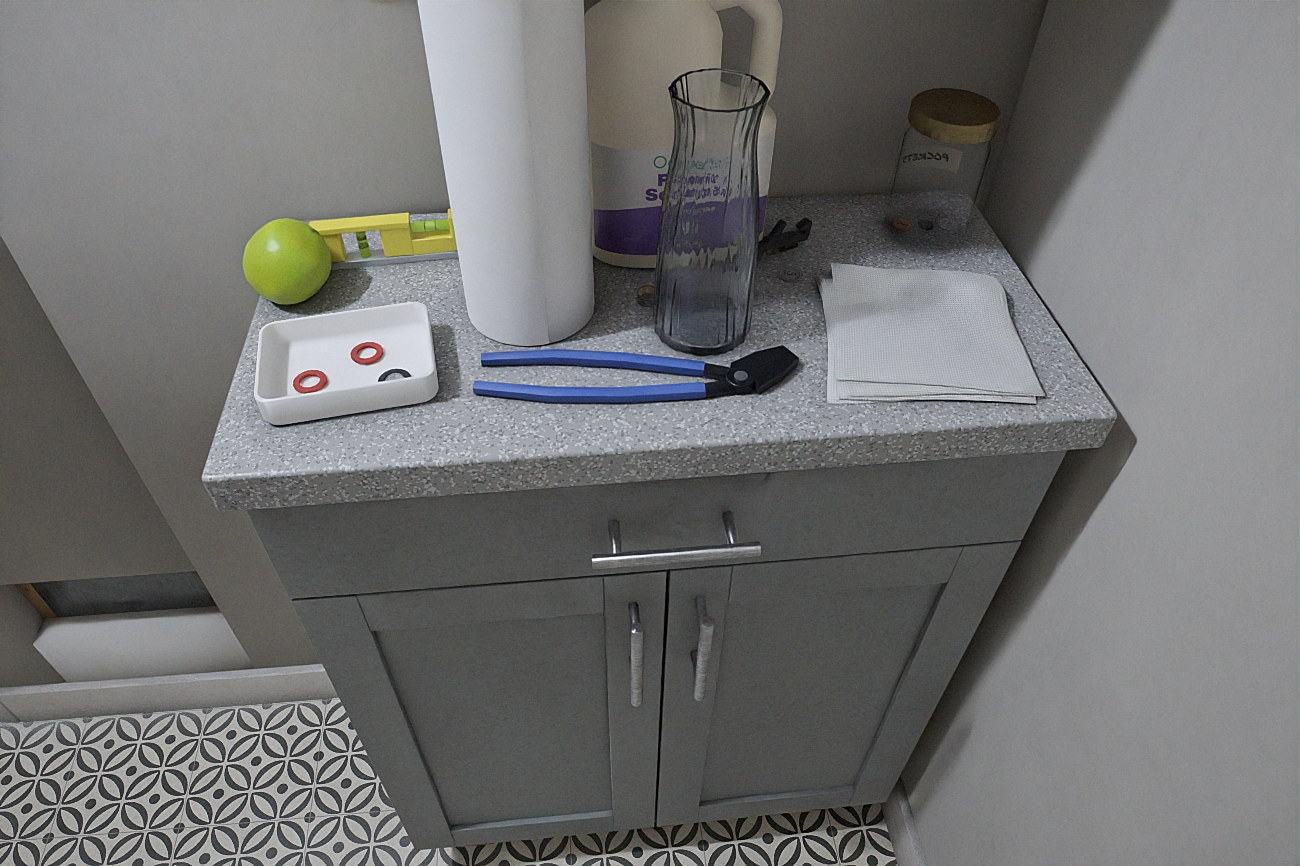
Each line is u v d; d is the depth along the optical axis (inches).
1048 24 30.65
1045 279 32.20
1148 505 27.16
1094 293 29.23
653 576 31.43
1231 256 22.95
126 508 43.95
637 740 40.60
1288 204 20.94
